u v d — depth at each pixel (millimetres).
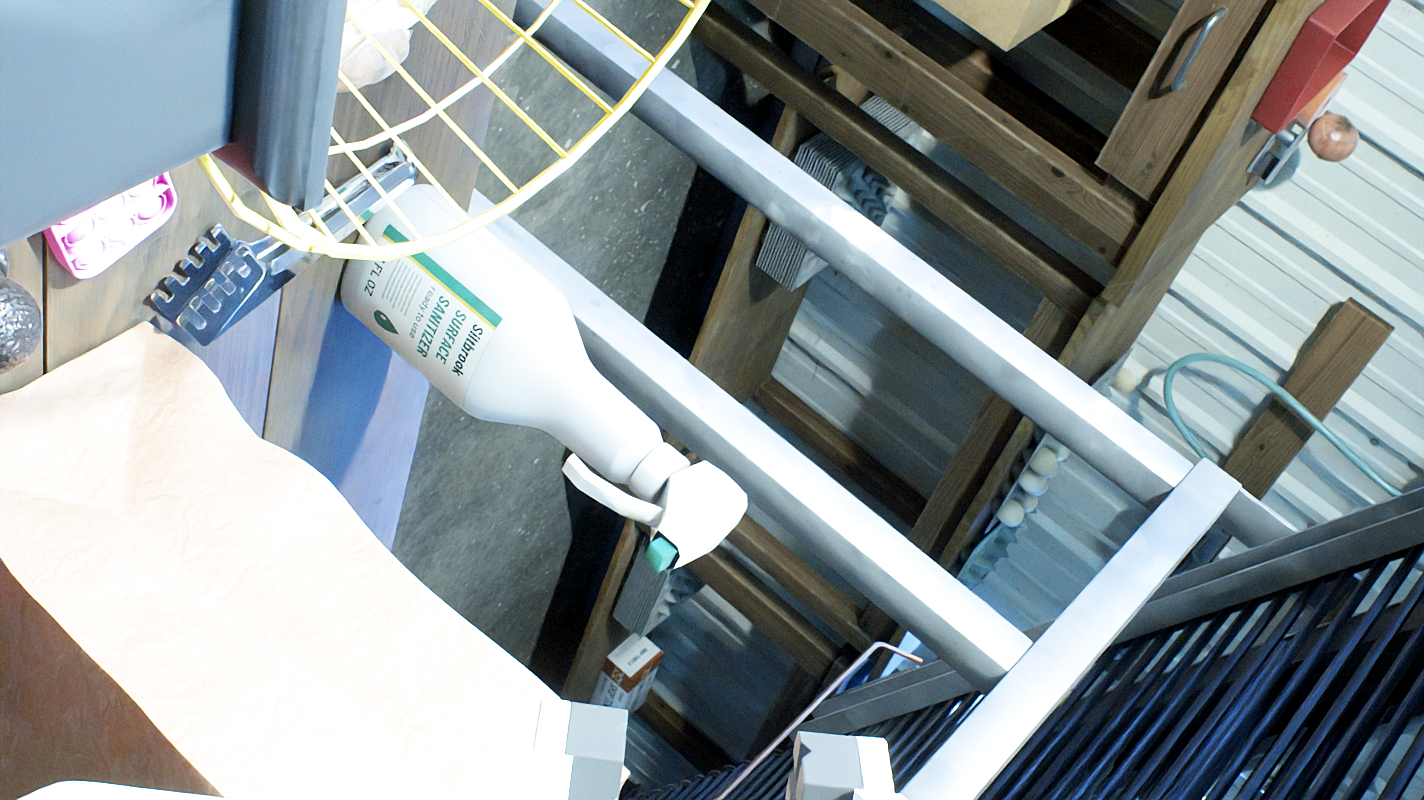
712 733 4727
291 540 871
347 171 1001
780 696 3818
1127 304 2898
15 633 821
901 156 2898
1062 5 2761
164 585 835
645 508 983
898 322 3651
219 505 871
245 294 944
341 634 844
